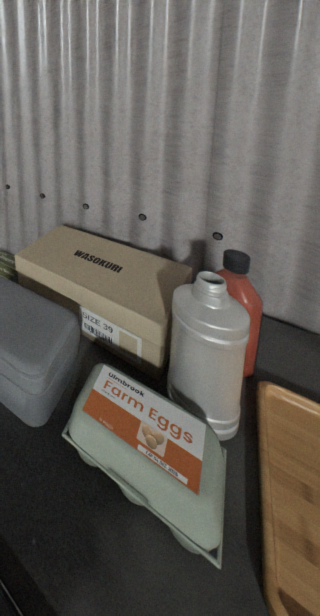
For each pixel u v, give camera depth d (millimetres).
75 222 845
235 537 275
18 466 339
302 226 507
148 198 673
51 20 776
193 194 614
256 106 520
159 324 406
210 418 344
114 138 700
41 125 849
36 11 788
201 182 603
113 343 471
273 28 485
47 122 844
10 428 378
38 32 798
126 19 643
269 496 287
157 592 248
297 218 510
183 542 263
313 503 289
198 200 613
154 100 628
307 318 516
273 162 507
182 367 359
